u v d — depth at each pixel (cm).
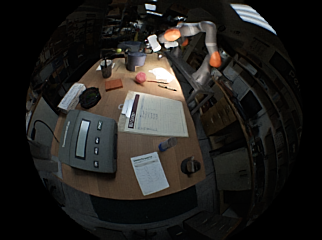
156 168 24.1
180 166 27.3
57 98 50.7
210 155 132.8
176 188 21.6
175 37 47.2
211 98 164.9
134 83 43.0
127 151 24.2
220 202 63.4
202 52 287.8
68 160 7.2
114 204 42.6
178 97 49.3
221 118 118.2
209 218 30.6
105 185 14.3
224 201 61.3
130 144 25.9
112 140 19.5
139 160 23.8
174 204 66.0
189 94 217.0
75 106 21.9
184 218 48.8
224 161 96.8
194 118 171.0
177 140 33.3
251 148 60.3
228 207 52.6
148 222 36.8
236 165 73.0
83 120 14.8
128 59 41.8
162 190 20.0
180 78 255.5
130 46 65.7
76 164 8.5
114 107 30.9
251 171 44.6
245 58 79.5
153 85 47.5
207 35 41.3
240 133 119.0
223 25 90.0
